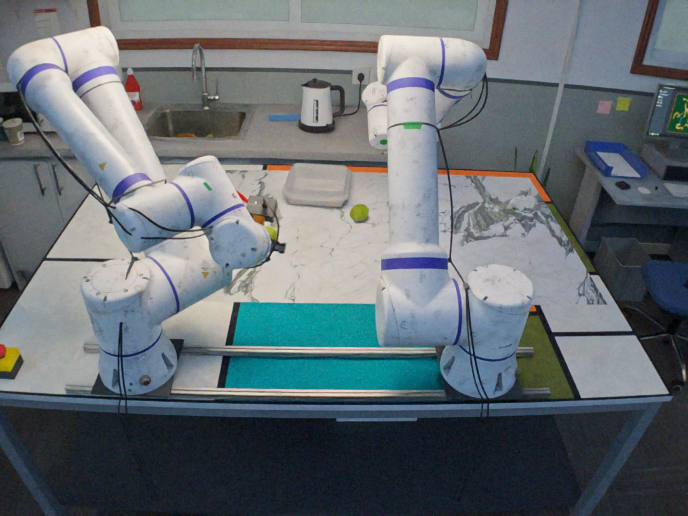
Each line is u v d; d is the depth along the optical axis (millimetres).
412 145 1231
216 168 1066
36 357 1376
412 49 1246
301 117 2594
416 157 1229
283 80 2824
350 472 1881
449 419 2088
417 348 1455
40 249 2748
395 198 1244
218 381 1355
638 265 3135
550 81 2834
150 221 953
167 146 2408
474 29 2693
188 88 2835
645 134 2750
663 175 2754
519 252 1880
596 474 1656
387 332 1187
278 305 1602
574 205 3302
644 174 2740
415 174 1226
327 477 1860
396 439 2004
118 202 1000
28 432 2173
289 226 1948
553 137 3031
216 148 2404
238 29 2706
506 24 2656
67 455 1851
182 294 1257
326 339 1497
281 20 2693
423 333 1195
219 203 1046
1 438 1401
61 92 1100
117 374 1271
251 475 1850
